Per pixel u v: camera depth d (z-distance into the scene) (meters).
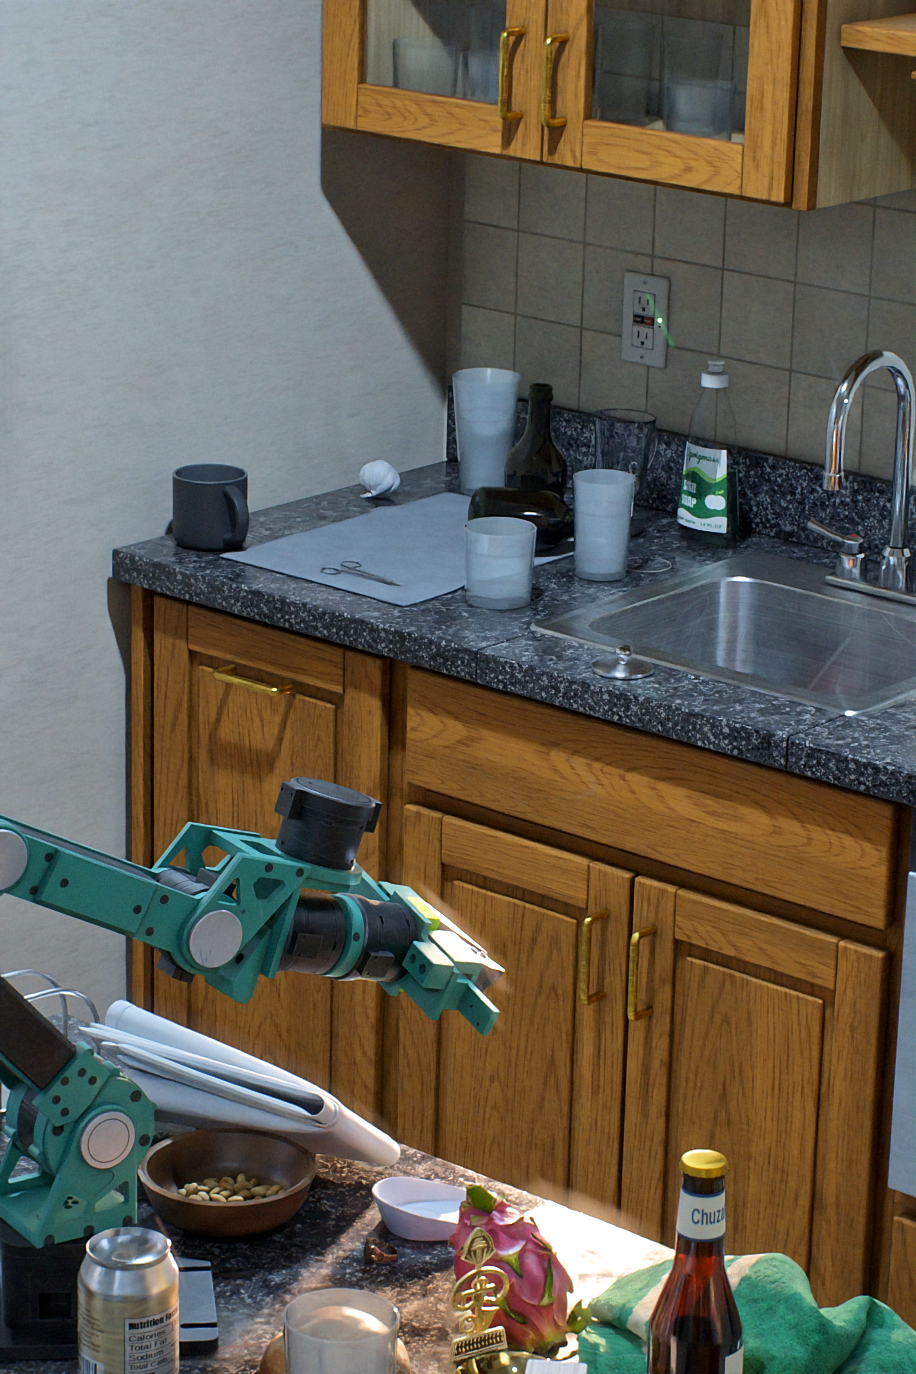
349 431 4.811
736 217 4.557
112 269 4.420
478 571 4.427
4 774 4.468
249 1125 2.813
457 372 4.918
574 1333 2.579
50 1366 2.561
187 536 4.483
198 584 4.405
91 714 4.560
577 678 4.057
